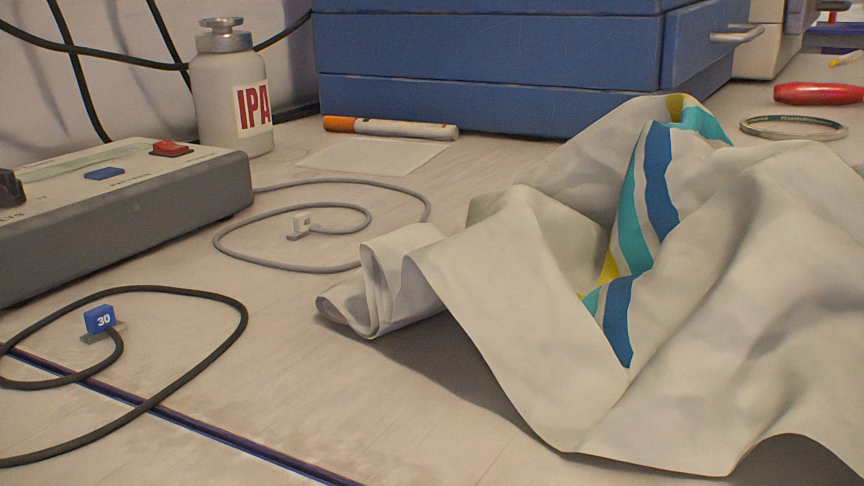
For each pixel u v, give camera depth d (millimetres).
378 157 600
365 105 704
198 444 251
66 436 258
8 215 356
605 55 571
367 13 673
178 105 671
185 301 358
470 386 279
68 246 368
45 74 558
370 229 444
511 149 613
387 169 565
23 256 348
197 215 437
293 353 307
